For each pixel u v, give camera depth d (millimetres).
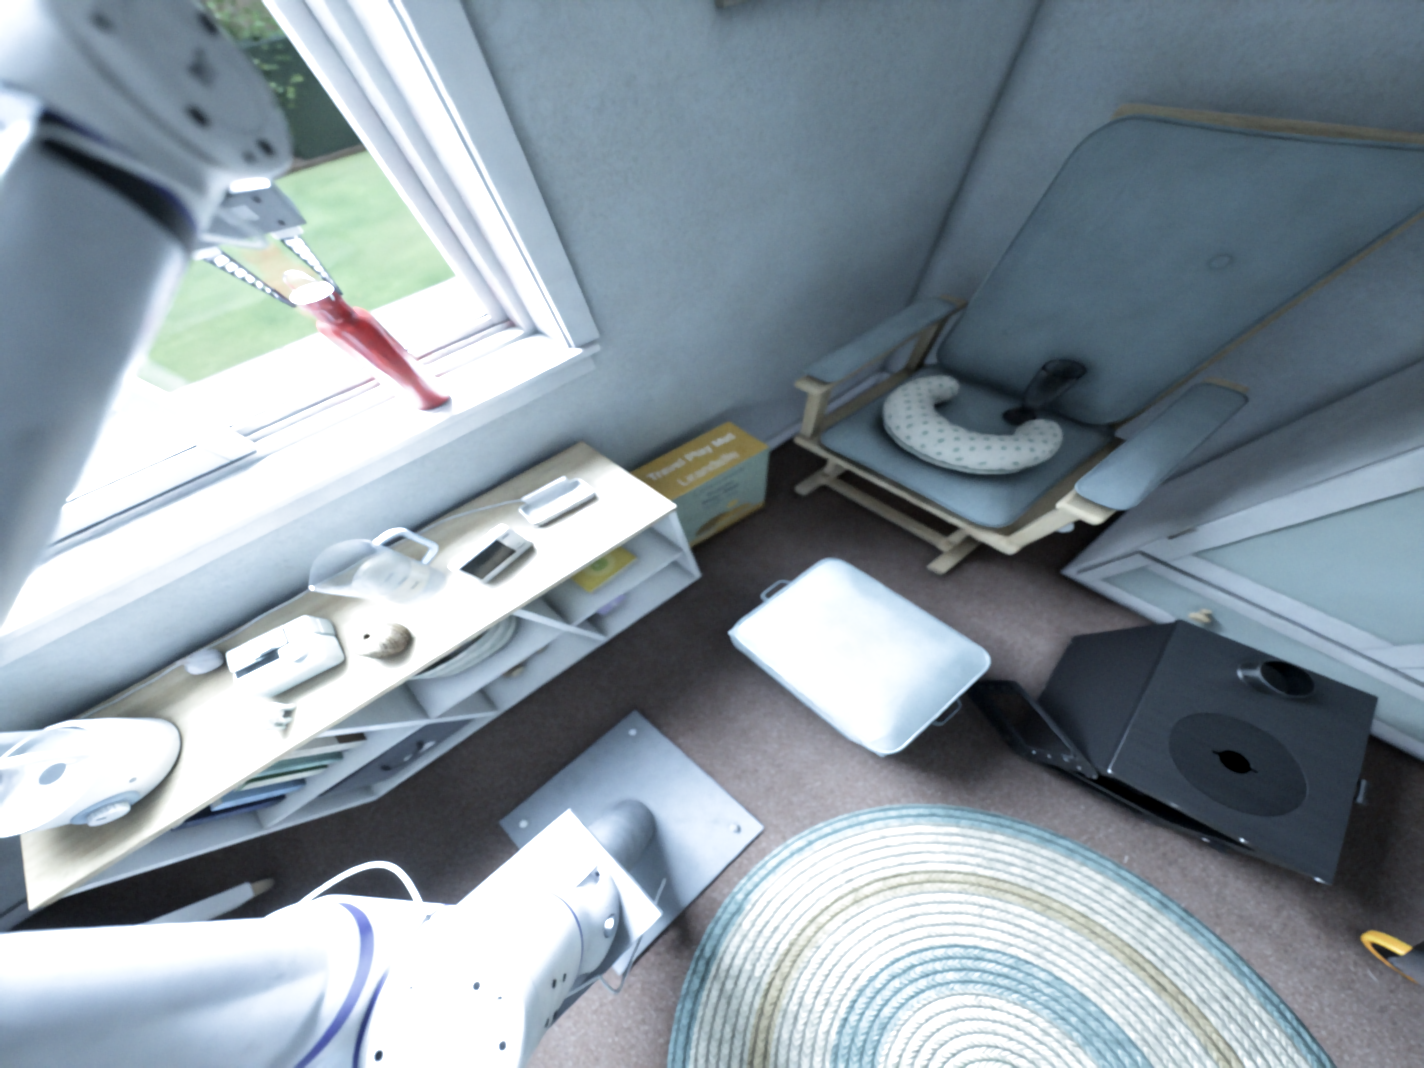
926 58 769
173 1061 308
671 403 1097
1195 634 911
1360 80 686
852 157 840
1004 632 1261
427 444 746
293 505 683
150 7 198
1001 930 927
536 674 1257
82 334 184
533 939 508
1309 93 722
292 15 437
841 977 912
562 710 1258
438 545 851
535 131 517
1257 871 944
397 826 1139
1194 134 704
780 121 694
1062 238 863
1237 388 920
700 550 1501
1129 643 1014
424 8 391
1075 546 1383
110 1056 277
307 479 662
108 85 190
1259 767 782
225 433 645
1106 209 799
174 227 217
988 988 884
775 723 1188
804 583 1038
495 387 740
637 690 1268
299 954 408
